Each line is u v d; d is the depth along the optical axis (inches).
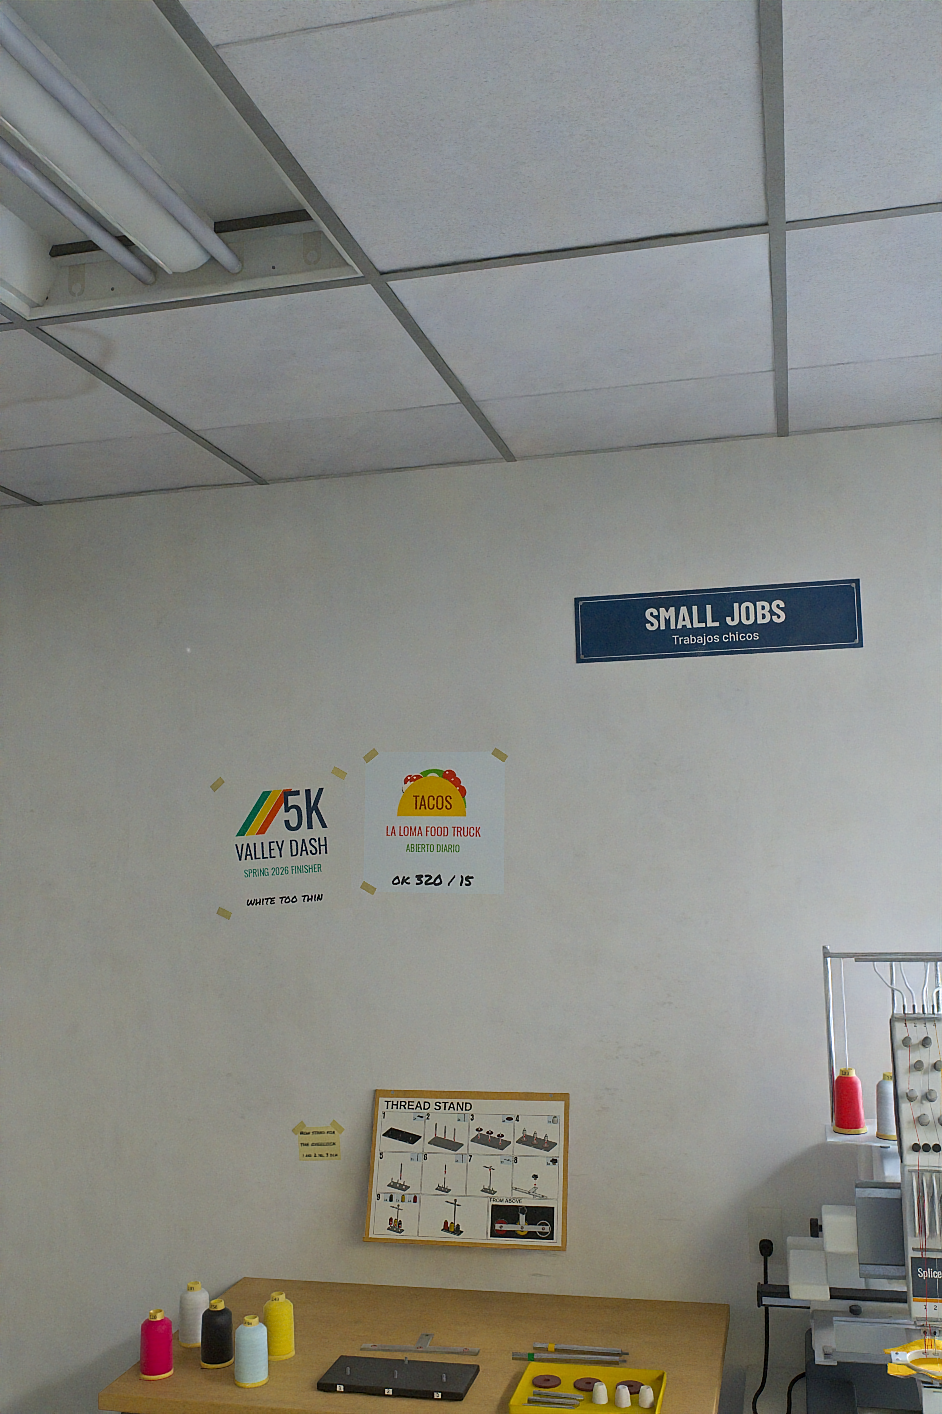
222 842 122.43
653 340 91.72
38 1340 122.00
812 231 75.65
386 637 120.60
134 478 122.39
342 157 66.51
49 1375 121.42
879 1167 91.98
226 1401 91.10
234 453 115.46
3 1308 123.13
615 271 80.45
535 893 115.13
